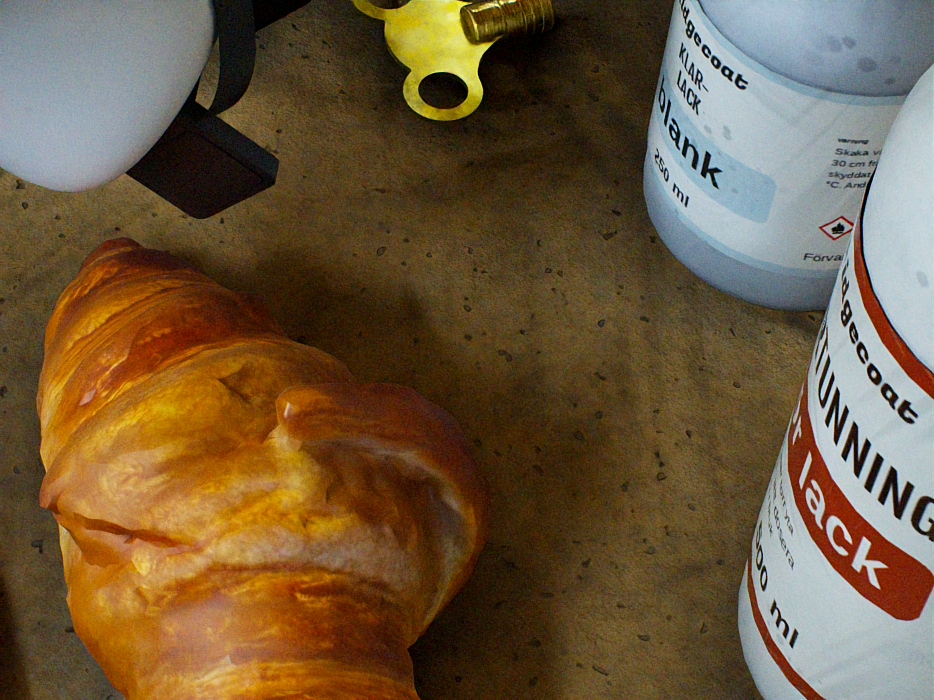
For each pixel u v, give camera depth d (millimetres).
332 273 482
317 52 516
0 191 487
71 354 421
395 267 484
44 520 443
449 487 412
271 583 389
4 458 450
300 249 485
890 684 395
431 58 510
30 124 368
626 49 524
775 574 408
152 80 373
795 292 477
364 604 396
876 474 362
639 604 444
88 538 397
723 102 445
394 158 501
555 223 494
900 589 375
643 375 474
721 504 458
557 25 527
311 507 391
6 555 438
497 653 435
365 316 477
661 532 453
